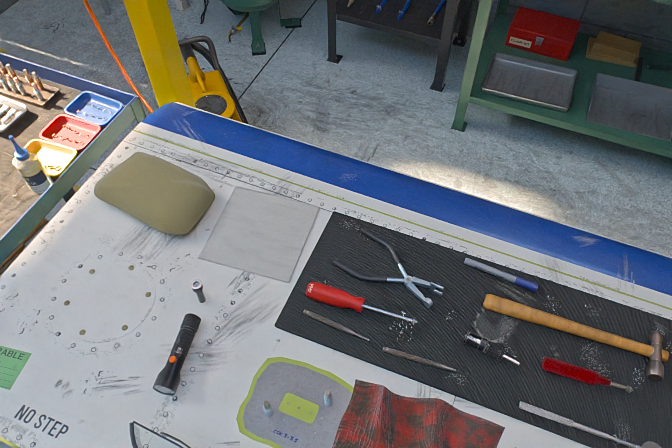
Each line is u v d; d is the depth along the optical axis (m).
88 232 1.032
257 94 2.498
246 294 0.958
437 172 2.234
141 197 1.024
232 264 0.991
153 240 1.022
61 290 0.962
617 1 2.352
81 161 1.180
